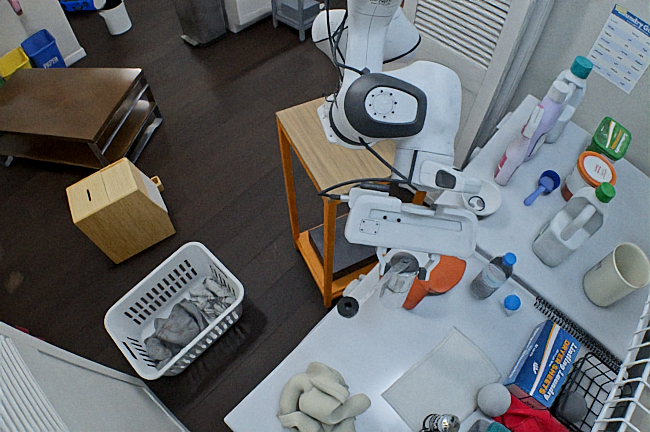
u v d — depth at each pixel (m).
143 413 1.246
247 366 1.682
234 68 2.777
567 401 0.658
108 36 3.115
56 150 2.152
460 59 1.360
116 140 2.183
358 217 0.551
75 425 0.727
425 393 0.735
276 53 2.874
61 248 1.971
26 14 2.316
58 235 2.015
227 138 2.396
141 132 2.434
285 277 1.914
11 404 0.567
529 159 1.050
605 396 0.709
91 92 2.019
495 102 1.474
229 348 1.723
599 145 0.945
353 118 0.491
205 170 2.261
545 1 1.040
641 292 0.840
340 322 0.815
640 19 0.885
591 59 1.106
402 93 0.477
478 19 1.202
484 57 1.290
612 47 1.019
